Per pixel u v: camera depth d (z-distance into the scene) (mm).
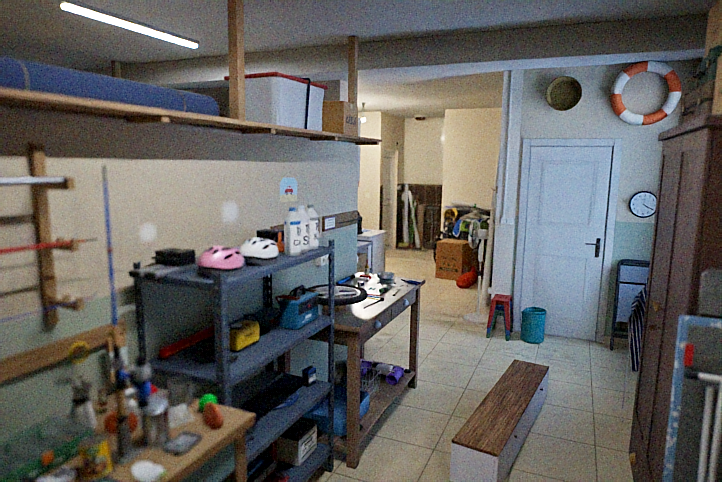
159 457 1539
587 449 3153
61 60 4865
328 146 3522
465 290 7169
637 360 2941
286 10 3212
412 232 10517
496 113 8469
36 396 1683
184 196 2263
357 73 3899
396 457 3048
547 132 5022
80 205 1785
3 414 1584
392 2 3024
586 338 5150
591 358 4667
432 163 10492
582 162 4930
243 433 1816
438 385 4061
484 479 2711
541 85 4982
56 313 1704
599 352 4824
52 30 3737
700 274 1798
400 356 4667
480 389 3996
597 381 4166
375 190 9563
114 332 1477
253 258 2163
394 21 3429
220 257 1944
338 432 3004
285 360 3016
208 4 3102
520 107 5092
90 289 1849
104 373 1933
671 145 2401
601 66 4744
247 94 2758
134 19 3440
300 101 2882
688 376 1739
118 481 1408
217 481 1687
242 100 2611
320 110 3090
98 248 1868
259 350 2256
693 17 3126
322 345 3672
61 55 4632
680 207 2125
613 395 3910
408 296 3694
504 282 5409
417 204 10710
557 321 5244
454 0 2967
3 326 1566
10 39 4016
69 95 1775
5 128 1527
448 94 6940
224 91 6532
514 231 5290
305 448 2751
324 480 2814
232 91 2587
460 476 2786
